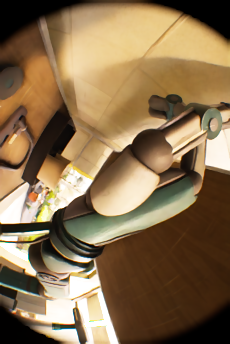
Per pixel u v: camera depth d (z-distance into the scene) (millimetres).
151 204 50
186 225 190
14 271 155
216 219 134
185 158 53
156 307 88
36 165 441
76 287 1706
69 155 1066
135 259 238
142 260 219
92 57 175
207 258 102
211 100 123
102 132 1048
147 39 77
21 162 351
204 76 88
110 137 1054
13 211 1735
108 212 56
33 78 129
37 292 134
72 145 1051
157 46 84
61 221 80
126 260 257
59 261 69
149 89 227
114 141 1113
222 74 56
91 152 1127
